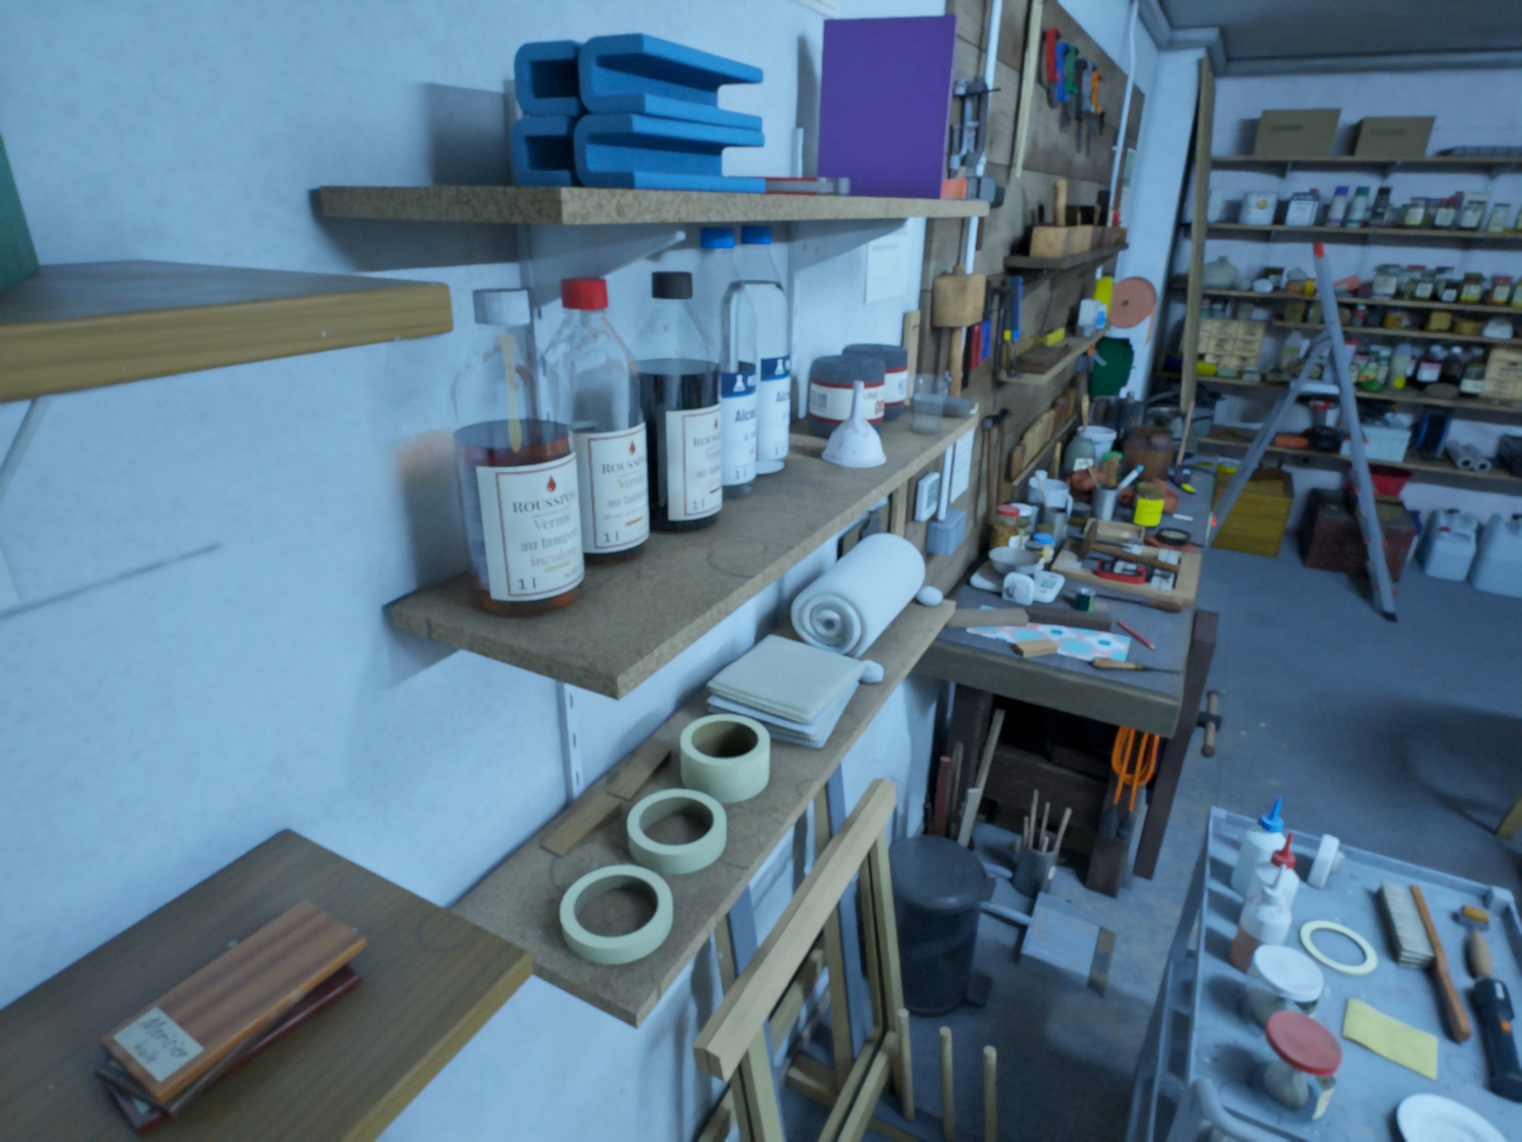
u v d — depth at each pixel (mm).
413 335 367
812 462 1058
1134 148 3728
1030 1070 1984
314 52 542
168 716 547
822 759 1033
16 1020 486
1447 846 2708
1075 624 2103
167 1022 460
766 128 1045
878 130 1067
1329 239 4737
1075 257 2174
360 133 581
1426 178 4455
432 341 670
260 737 608
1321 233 4744
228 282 362
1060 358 2483
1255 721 3358
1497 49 4133
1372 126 4185
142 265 439
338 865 605
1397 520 4574
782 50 1040
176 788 561
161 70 469
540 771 908
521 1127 1017
